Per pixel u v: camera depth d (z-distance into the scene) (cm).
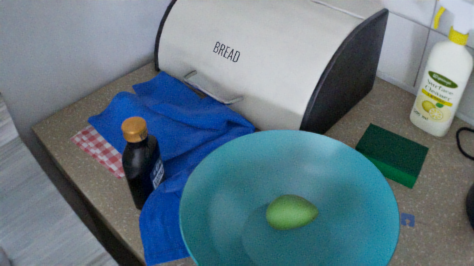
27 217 51.0
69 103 73.6
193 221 45.2
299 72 58.0
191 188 47.6
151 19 79.9
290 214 44.1
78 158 60.8
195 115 64.5
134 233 50.1
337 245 47.2
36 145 71.5
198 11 70.9
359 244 45.4
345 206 50.5
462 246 46.8
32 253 46.4
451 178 56.9
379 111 70.2
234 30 65.6
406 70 74.2
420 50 69.6
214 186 51.0
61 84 70.2
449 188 55.3
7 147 62.4
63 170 59.7
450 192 54.7
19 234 48.5
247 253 47.2
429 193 54.8
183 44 72.1
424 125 65.0
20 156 60.8
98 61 74.6
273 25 62.5
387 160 55.6
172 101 71.4
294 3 64.6
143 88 75.2
